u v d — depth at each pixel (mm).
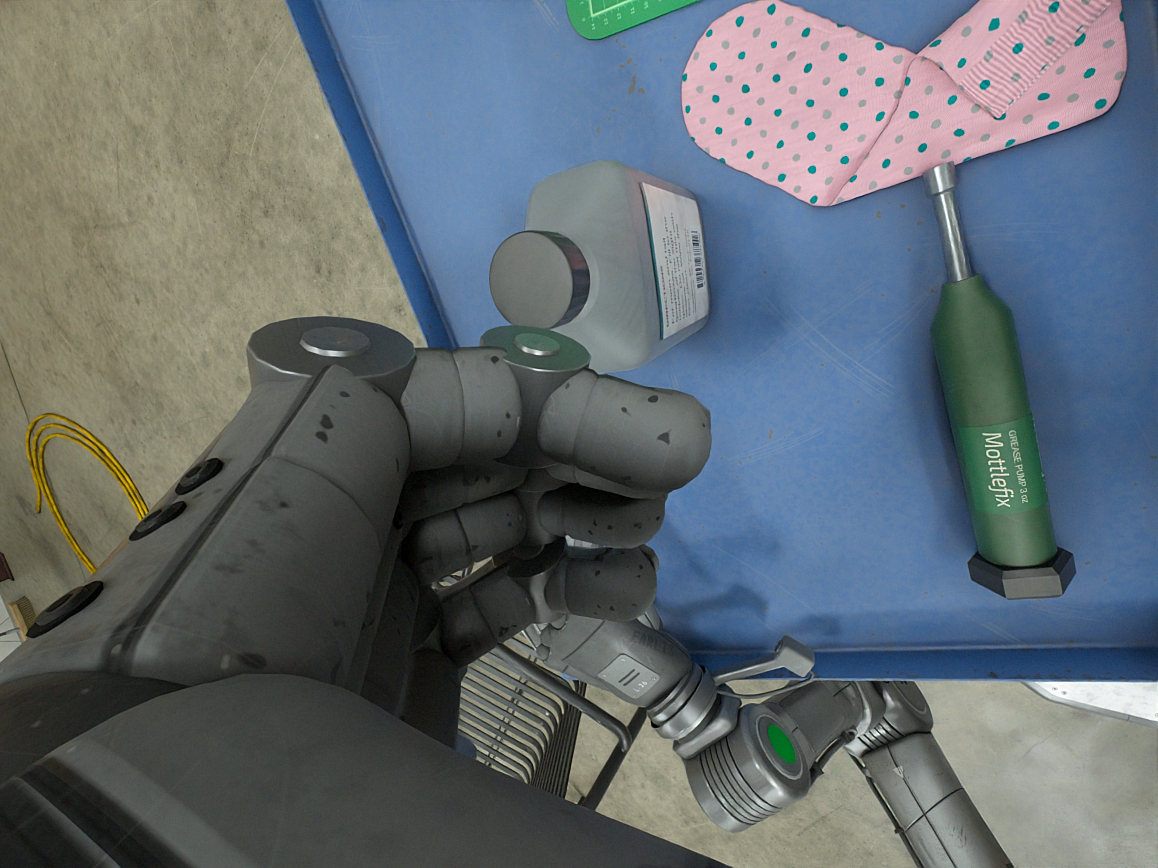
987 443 325
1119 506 343
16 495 3356
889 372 372
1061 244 313
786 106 342
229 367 2041
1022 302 329
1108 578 359
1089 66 281
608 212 239
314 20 452
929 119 313
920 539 400
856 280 361
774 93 342
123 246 2061
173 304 2054
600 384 65
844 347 378
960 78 300
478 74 420
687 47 357
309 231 1652
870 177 330
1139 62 277
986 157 313
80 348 2445
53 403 2735
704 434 65
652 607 420
